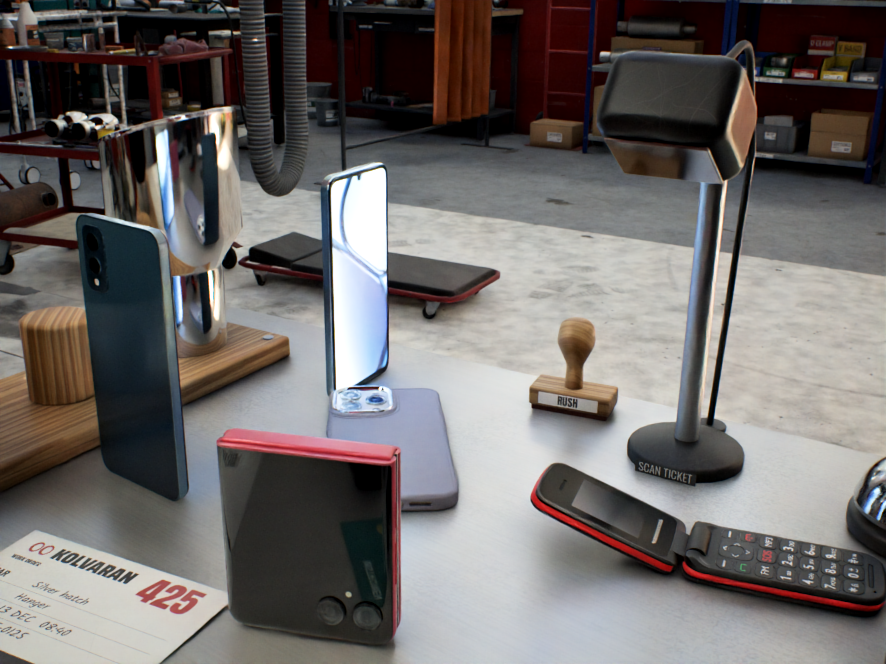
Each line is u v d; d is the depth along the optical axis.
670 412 0.746
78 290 3.963
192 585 0.529
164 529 0.585
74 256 4.416
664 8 6.889
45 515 0.599
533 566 0.553
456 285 3.688
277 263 4.000
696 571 0.537
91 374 0.714
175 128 0.715
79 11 5.982
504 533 0.585
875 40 6.274
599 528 0.548
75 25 5.660
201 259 0.764
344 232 0.727
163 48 3.873
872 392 3.089
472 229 4.934
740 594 0.530
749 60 0.581
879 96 5.890
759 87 6.712
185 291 0.773
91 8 6.934
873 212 5.362
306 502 0.465
